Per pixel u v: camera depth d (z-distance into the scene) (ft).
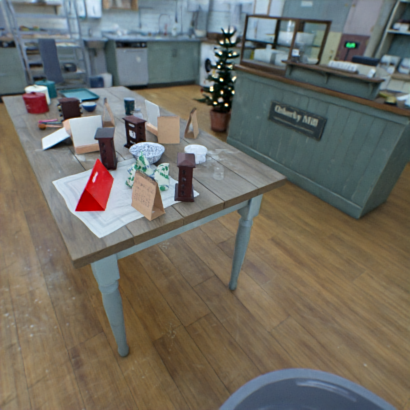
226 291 5.348
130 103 5.401
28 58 9.634
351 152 7.131
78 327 4.562
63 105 4.622
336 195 7.813
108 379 3.956
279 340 4.597
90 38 15.965
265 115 9.085
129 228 2.767
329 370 4.250
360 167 7.059
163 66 17.726
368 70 6.796
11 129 11.216
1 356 4.118
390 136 6.285
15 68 13.322
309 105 7.689
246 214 4.169
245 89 9.447
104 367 4.084
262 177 3.800
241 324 4.795
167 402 3.770
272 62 9.115
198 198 3.282
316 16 13.623
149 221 2.876
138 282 5.391
